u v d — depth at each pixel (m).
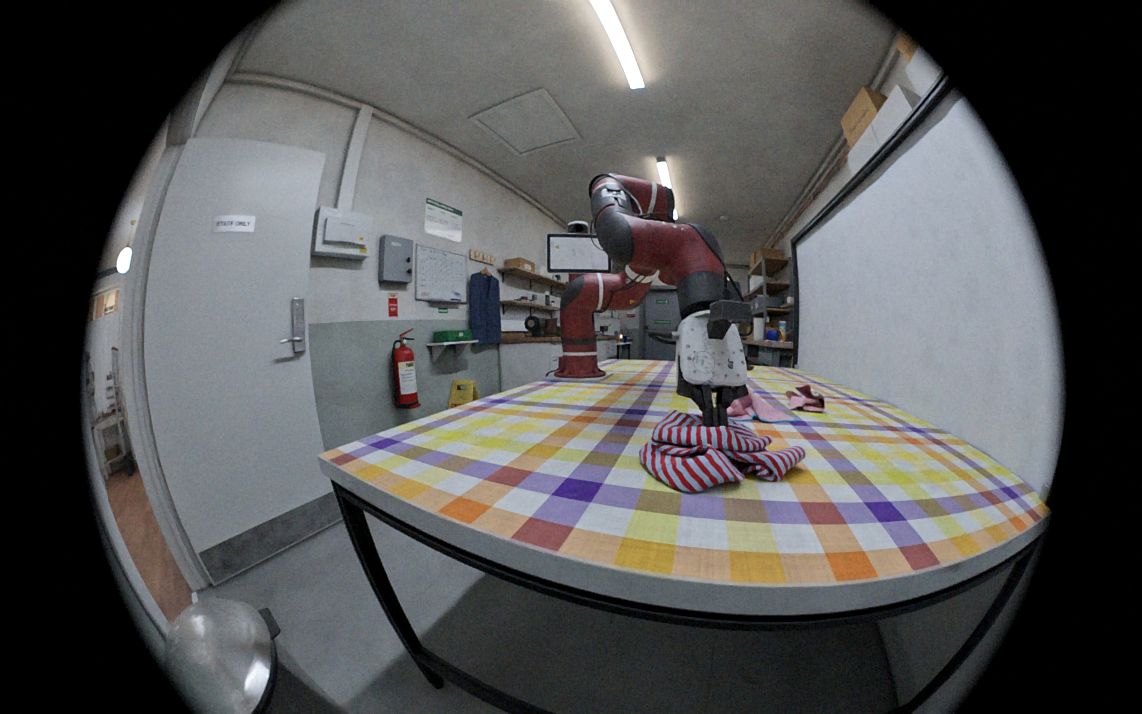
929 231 0.310
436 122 1.453
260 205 0.659
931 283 0.365
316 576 0.842
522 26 0.699
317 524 1.127
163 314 0.322
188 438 0.497
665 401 0.755
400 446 0.450
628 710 0.507
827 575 0.150
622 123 1.663
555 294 3.950
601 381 1.098
